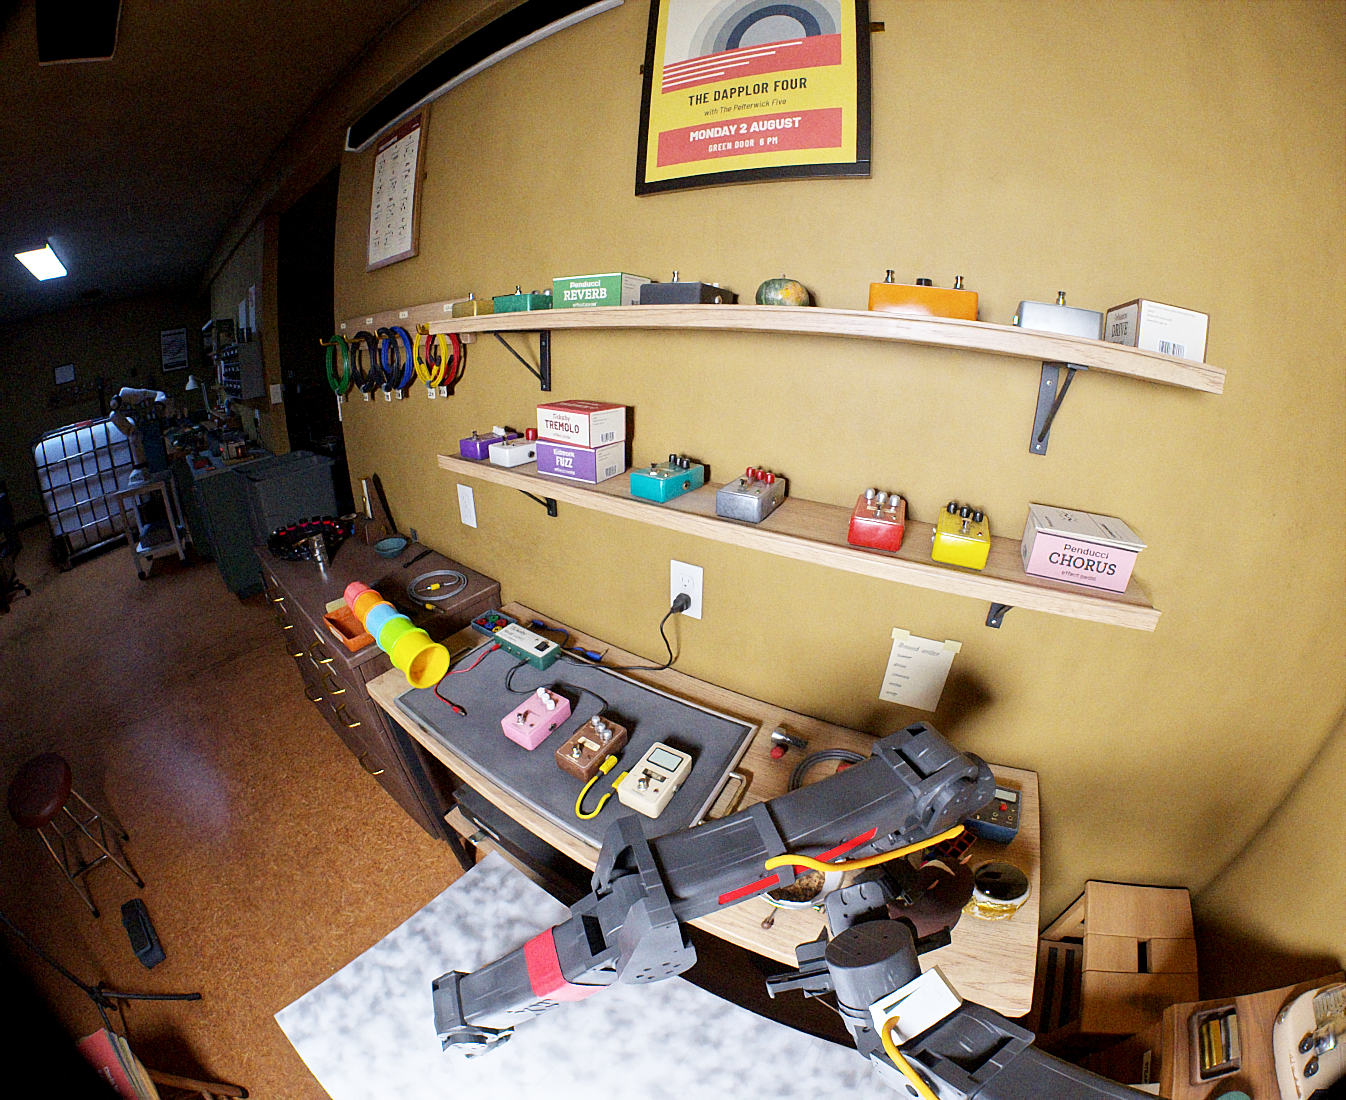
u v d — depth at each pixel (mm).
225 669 1517
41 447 1344
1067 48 392
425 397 1185
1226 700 488
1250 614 455
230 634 1762
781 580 822
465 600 1111
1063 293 416
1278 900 278
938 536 539
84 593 1504
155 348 3462
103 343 2697
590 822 577
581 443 764
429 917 392
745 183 661
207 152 1159
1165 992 321
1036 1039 432
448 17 793
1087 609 444
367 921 772
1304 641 399
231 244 2174
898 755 316
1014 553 575
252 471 1822
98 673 1053
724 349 761
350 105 1073
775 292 587
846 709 829
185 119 825
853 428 701
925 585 529
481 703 784
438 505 1279
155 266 2361
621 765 690
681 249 747
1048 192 484
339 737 1400
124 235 1455
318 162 1384
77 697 844
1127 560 445
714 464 823
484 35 731
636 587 982
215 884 619
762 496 645
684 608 898
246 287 2106
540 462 822
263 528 1781
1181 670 528
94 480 1909
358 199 1186
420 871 991
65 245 1005
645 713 813
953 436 636
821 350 692
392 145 1023
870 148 559
